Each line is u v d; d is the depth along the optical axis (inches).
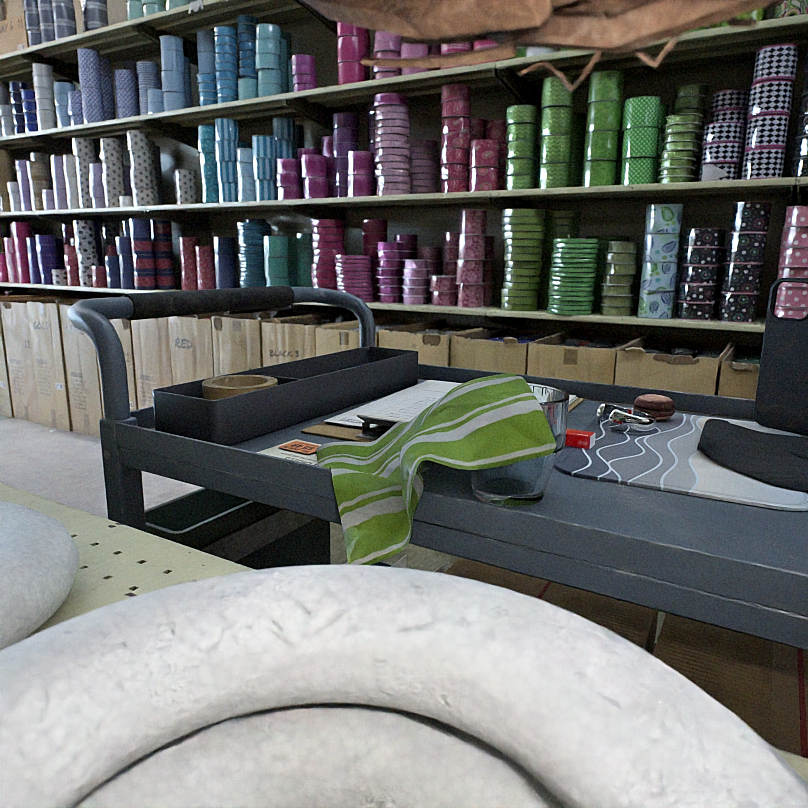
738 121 91.00
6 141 176.31
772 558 16.29
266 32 121.39
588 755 6.45
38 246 170.32
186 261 150.72
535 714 7.13
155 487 117.62
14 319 157.33
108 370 24.79
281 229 149.70
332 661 8.28
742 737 6.23
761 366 28.26
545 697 7.16
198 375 126.47
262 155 126.59
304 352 111.55
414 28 6.24
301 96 118.70
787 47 81.40
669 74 103.01
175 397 25.21
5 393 165.57
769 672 25.59
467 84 112.50
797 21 79.19
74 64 169.52
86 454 136.32
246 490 21.92
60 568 14.00
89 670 7.24
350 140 121.54
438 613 8.37
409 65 6.93
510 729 7.33
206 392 26.76
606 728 6.55
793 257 84.40
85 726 6.86
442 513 17.89
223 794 8.15
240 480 21.98
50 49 157.93
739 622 14.42
